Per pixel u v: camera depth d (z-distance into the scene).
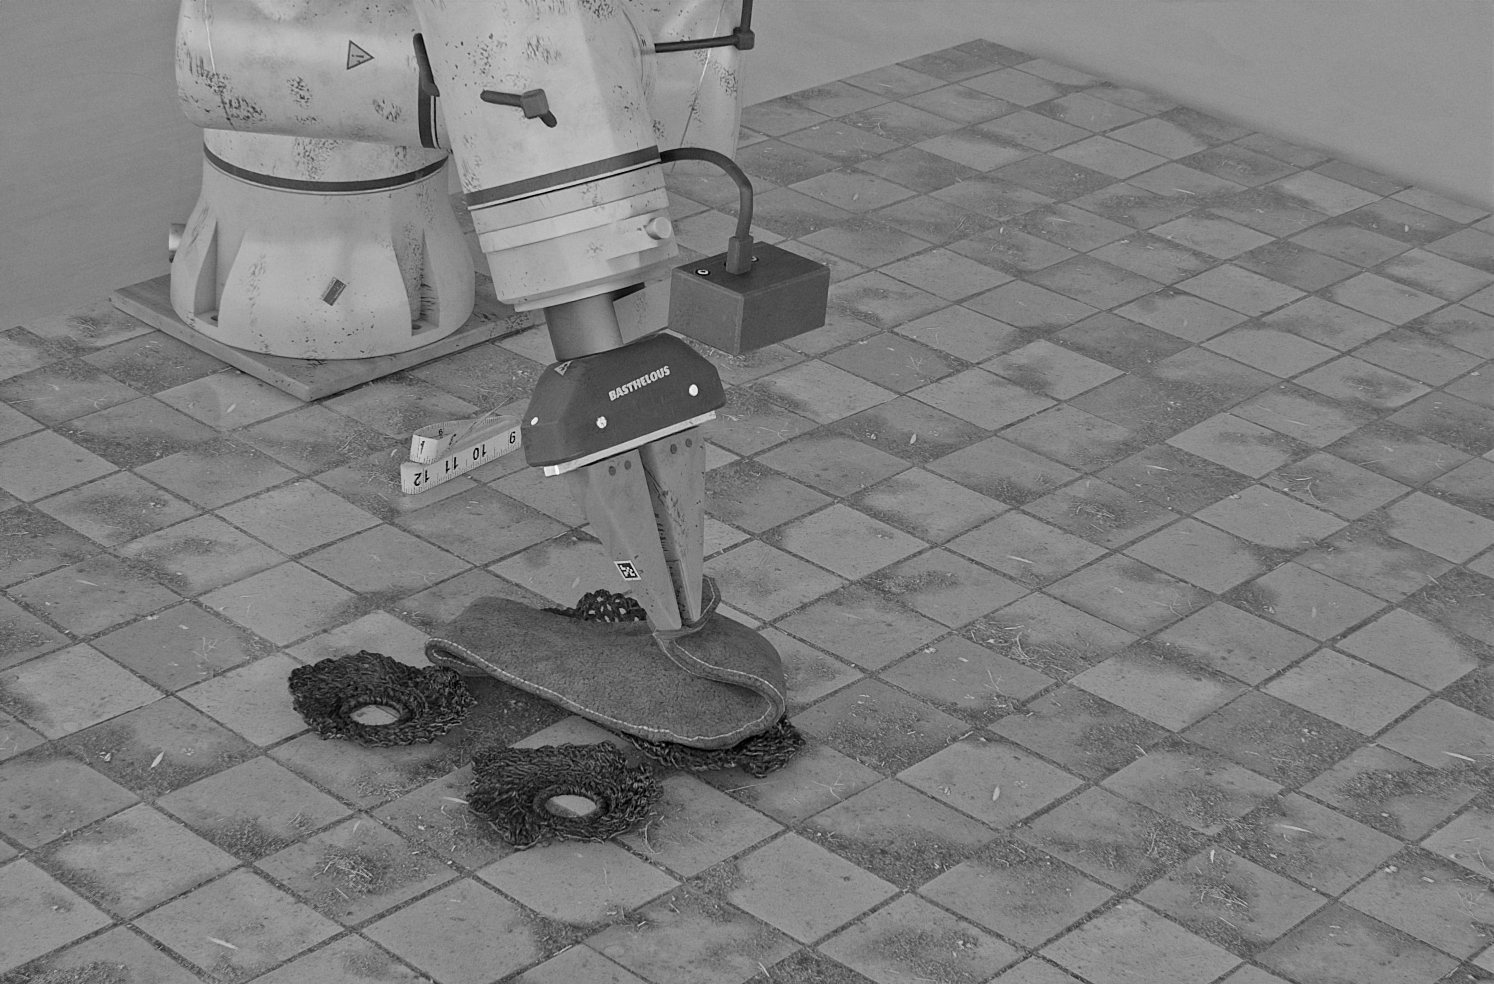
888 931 1.506
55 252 2.668
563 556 1.827
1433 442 2.062
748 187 1.516
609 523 1.605
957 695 1.716
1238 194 2.456
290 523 1.839
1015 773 1.646
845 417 2.028
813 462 1.965
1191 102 2.679
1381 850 1.602
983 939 1.505
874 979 1.469
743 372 2.079
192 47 1.682
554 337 1.611
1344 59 2.564
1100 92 2.653
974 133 2.535
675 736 1.625
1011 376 2.106
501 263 1.591
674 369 1.631
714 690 1.653
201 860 1.515
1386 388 2.136
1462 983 1.497
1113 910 1.536
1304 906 1.550
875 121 2.542
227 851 1.524
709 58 1.938
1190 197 2.441
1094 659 1.763
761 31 2.984
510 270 1.587
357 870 1.518
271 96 1.692
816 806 1.603
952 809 1.610
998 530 1.899
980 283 2.249
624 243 1.574
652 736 1.622
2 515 1.820
